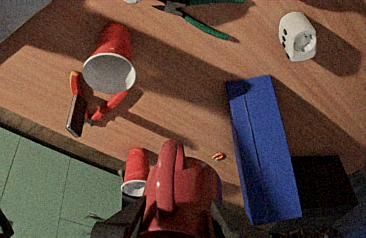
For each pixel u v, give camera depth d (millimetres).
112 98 609
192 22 478
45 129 1886
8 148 1692
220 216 205
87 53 527
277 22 493
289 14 474
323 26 499
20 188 1614
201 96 625
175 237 294
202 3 453
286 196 518
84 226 1776
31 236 1504
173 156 227
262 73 582
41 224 1586
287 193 519
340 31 507
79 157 2120
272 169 536
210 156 801
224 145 765
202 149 773
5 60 525
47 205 1679
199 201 241
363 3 460
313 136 757
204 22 490
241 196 1006
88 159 2169
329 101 654
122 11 468
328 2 461
